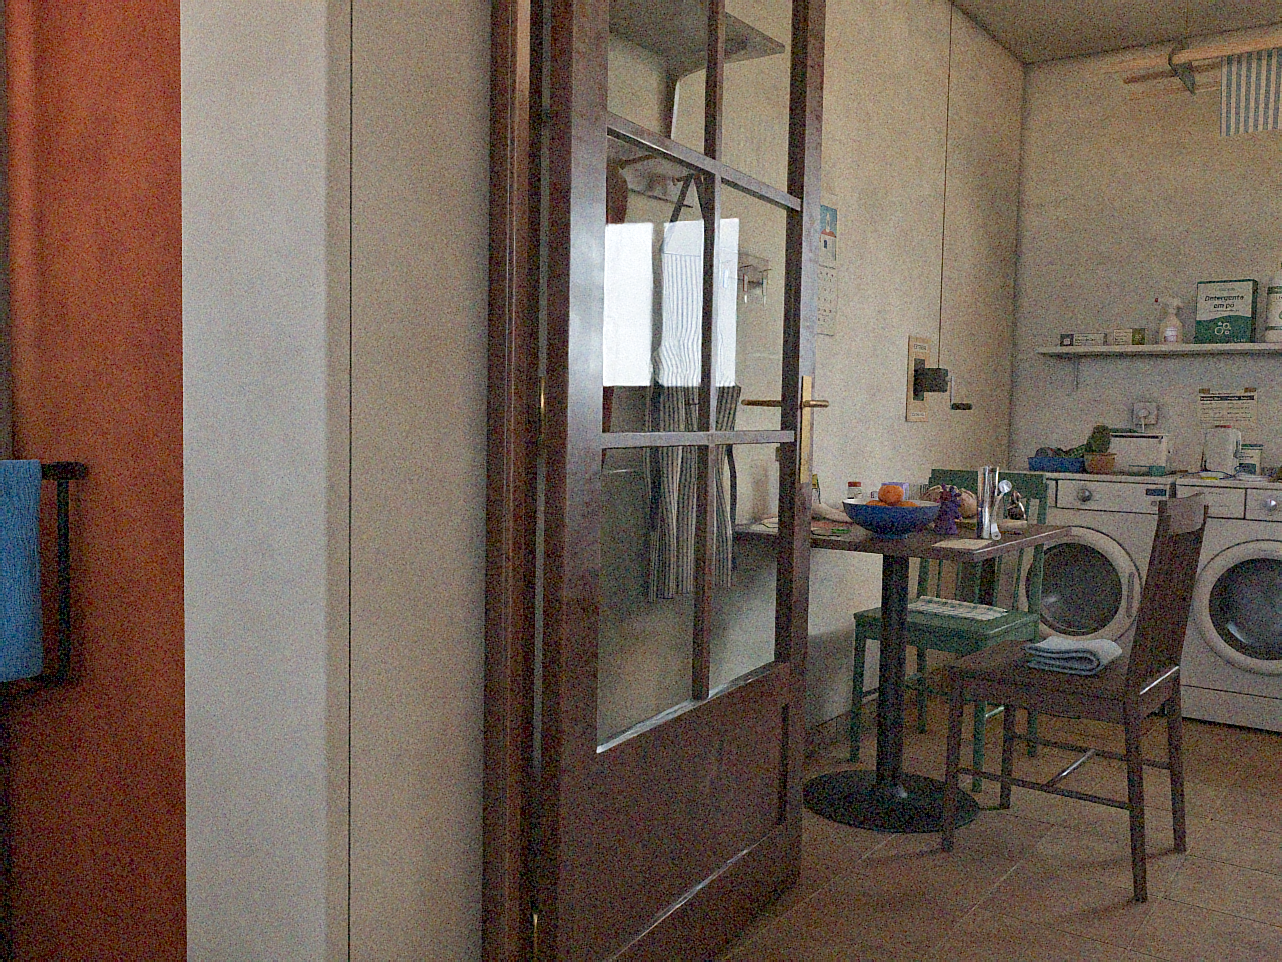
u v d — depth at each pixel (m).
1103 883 2.543
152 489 1.658
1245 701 3.817
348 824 1.437
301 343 1.394
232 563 1.497
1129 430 4.291
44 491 1.846
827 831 2.824
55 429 1.817
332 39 1.351
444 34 1.497
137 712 1.706
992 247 4.567
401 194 1.451
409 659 1.505
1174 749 2.735
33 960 1.934
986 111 4.428
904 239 3.846
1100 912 2.389
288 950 1.460
